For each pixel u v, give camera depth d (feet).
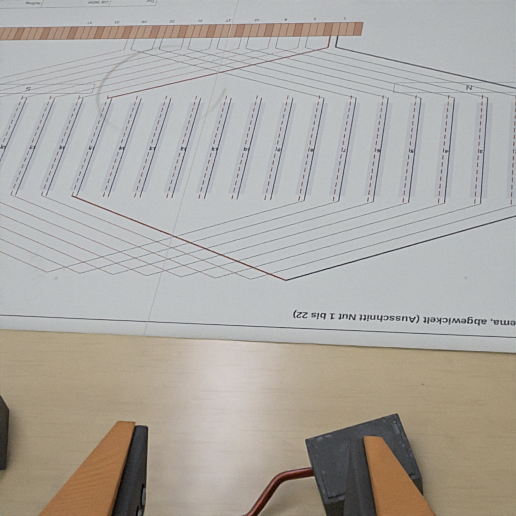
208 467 1.624
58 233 1.963
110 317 1.826
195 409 1.690
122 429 0.562
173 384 1.725
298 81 2.114
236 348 1.750
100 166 2.052
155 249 1.904
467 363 1.667
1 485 1.659
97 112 2.147
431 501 1.537
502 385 1.634
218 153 2.026
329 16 2.219
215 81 2.150
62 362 1.785
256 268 1.843
